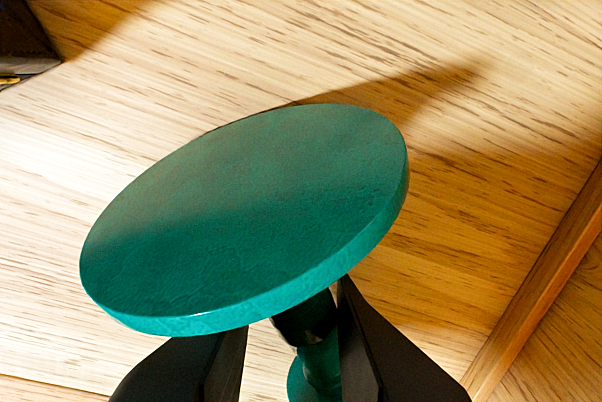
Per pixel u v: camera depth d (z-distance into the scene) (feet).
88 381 0.646
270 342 0.660
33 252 0.559
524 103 0.567
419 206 0.605
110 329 0.617
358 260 0.272
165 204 0.385
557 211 0.637
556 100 0.571
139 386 0.291
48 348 0.616
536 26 0.532
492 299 0.684
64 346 0.618
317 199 0.314
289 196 0.330
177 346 0.341
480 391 0.690
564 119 0.583
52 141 0.511
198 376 0.305
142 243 0.338
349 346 0.423
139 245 0.337
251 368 0.675
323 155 0.371
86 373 0.640
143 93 0.504
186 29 0.484
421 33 0.518
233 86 0.514
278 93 0.523
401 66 0.530
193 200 0.375
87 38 0.474
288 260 0.265
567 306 0.614
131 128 0.517
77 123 0.507
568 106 0.577
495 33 0.529
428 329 0.690
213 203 0.359
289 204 0.320
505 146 0.587
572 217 0.626
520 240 0.648
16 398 0.637
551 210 0.635
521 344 0.662
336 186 0.321
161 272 0.296
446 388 0.304
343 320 0.463
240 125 0.504
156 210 0.381
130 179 0.540
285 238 0.285
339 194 0.311
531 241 0.652
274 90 0.521
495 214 0.626
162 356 0.327
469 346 0.715
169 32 0.483
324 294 0.477
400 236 0.619
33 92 0.488
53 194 0.534
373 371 0.322
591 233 0.600
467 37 0.526
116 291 0.293
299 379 0.607
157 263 0.307
